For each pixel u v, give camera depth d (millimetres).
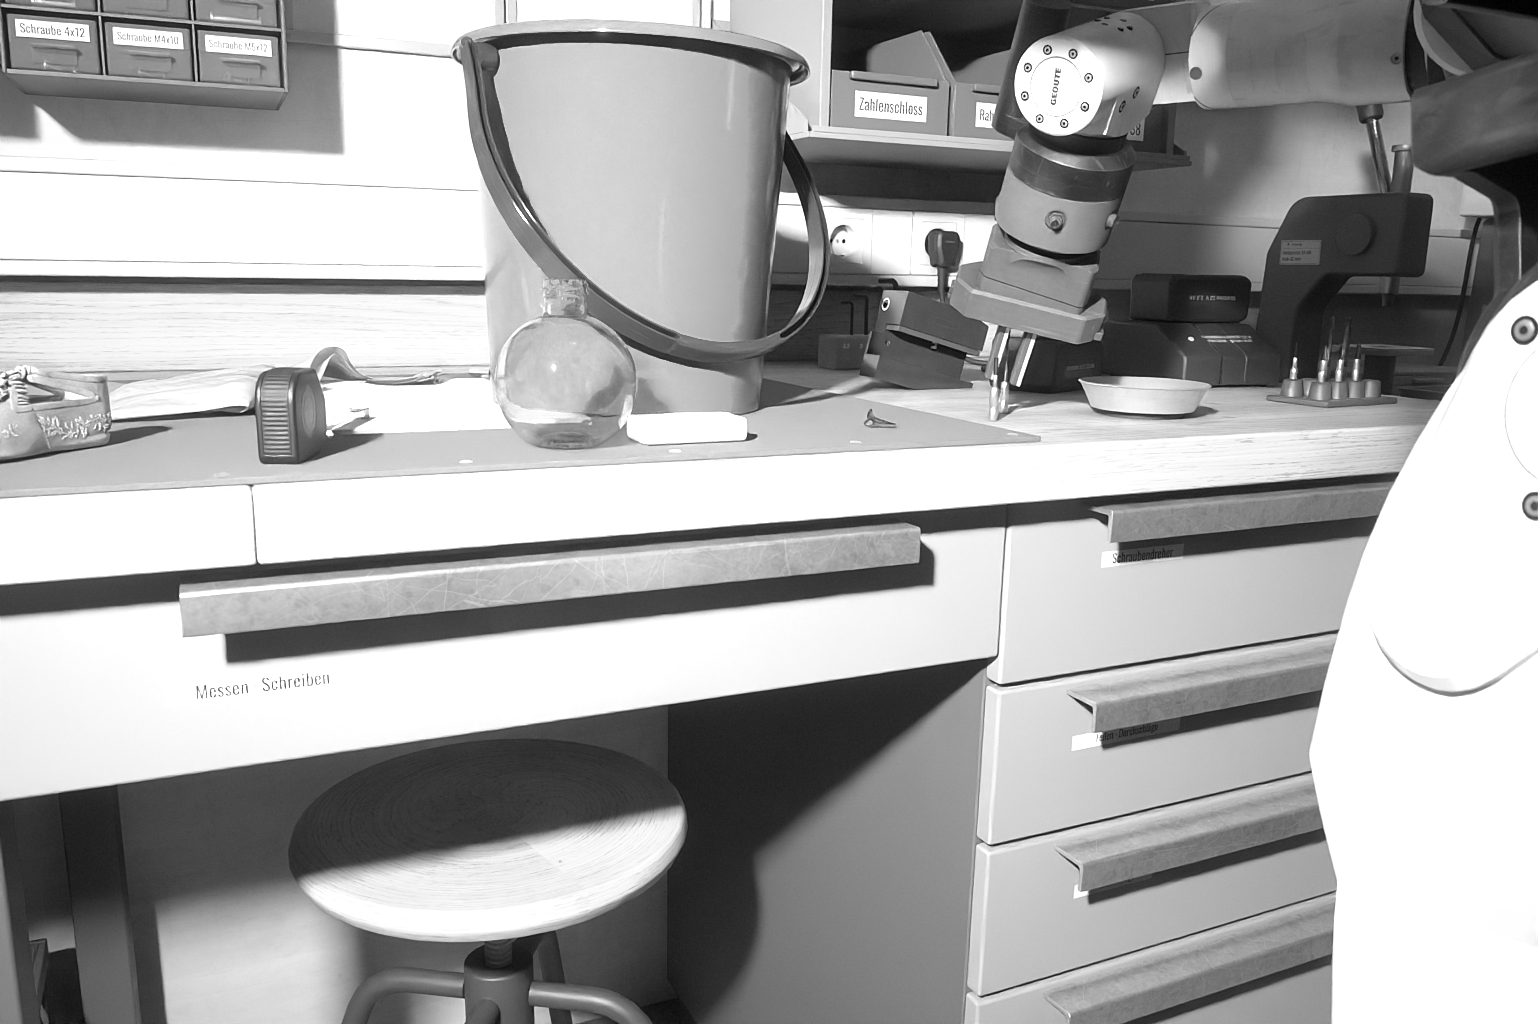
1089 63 757
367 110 1270
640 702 745
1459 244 1958
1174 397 942
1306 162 1869
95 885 1222
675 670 752
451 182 1255
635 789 1044
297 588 610
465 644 689
